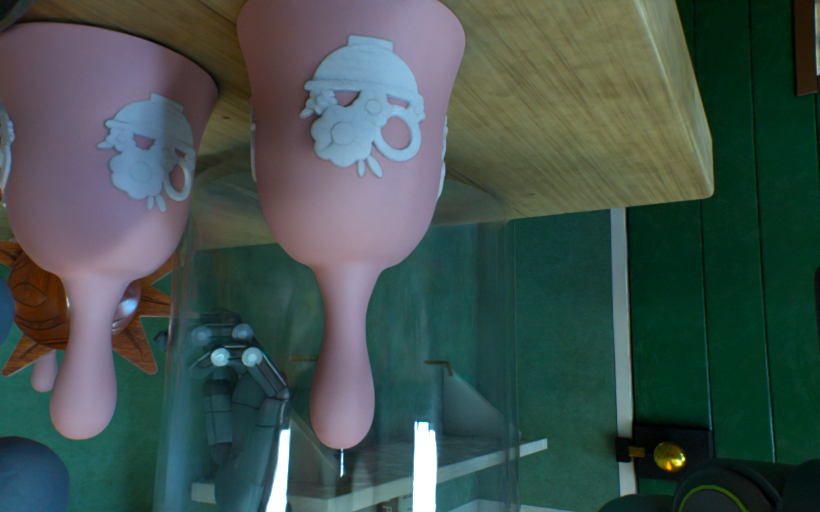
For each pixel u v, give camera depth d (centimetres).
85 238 17.9
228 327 53.5
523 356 141.1
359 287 16.6
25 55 17.7
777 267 121.5
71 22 17.7
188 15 17.1
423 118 16.0
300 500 65.8
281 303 88.0
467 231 145.4
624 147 26.4
